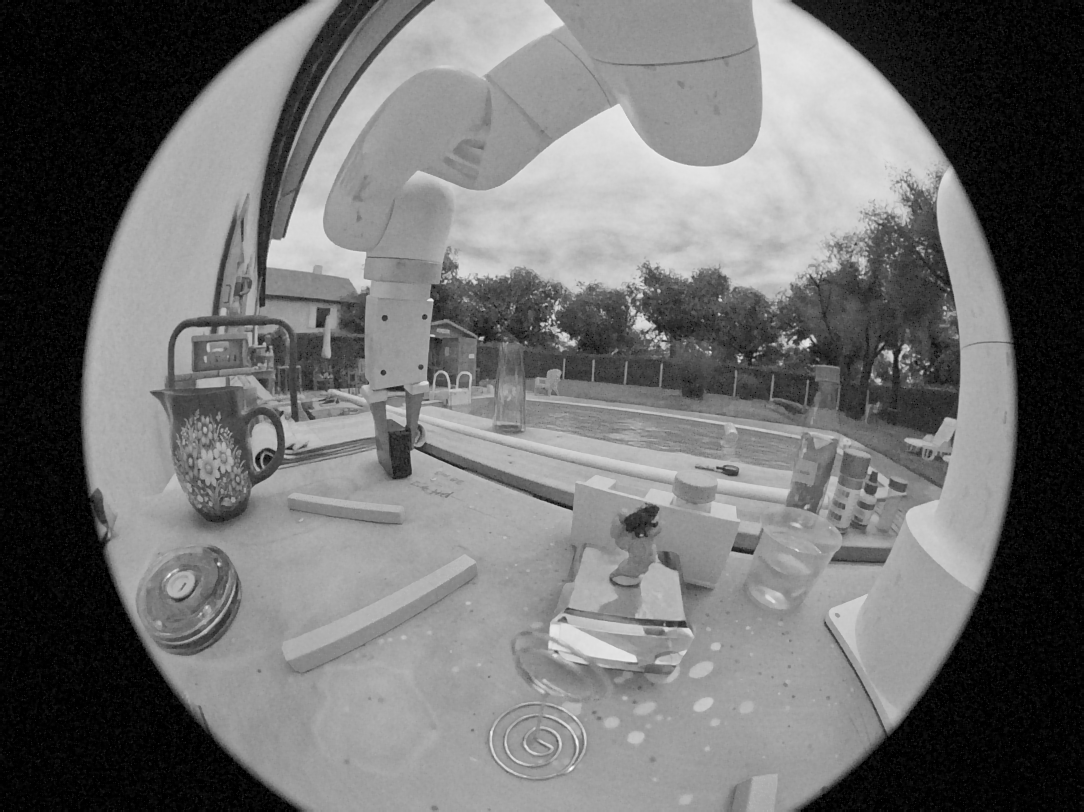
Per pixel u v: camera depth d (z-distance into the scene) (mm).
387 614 100
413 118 83
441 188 176
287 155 994
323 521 178
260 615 66
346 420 495
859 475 161
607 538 183
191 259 310
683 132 74
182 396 78
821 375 194
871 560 126
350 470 294
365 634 86
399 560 159
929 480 1033
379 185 114
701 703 62
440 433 578
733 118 55
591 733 58
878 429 4742
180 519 76
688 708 62
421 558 167
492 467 409
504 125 111
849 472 172
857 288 5624
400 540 182
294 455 290
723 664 81
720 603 125
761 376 14389
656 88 53
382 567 147
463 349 9876
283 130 674
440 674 82
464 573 148
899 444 2852
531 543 202
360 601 112
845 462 180
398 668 78
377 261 180
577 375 21768
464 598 136
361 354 9111
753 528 227
